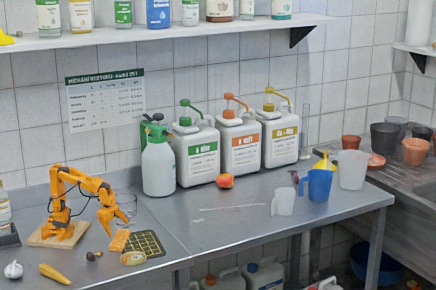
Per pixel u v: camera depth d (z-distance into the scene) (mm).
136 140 2189
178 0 2098
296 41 2370
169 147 2117
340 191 2186
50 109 1980
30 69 1902
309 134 2636
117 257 1727
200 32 1940
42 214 1988
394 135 2524
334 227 2924
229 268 2452
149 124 2101
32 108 1946
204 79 2259
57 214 1747
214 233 1872
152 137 2071
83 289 1576
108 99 2075
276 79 2441
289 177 2310
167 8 1918
